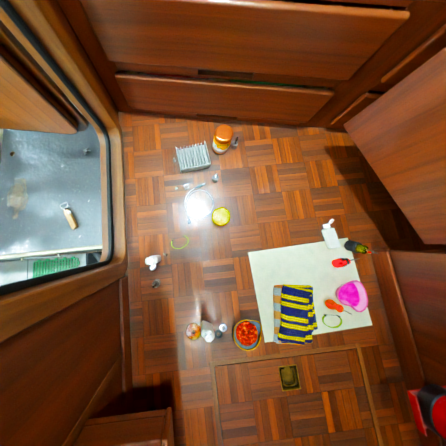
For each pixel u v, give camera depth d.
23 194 0.947
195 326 0.659
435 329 0.550
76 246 0.904
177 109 0.745
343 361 0.651
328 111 0.712
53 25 0.402
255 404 0.627
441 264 0.521
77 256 1.259
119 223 0.715
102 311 0.508
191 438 0.609
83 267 0.497
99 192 0.952
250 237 0.724
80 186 0.957
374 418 0.622
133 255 0.709
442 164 0.462
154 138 0.795
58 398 0.328
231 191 0.756
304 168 0.776
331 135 0.803
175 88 0.642
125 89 0.665
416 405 0.495
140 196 0.750
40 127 0.734
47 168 0.972
